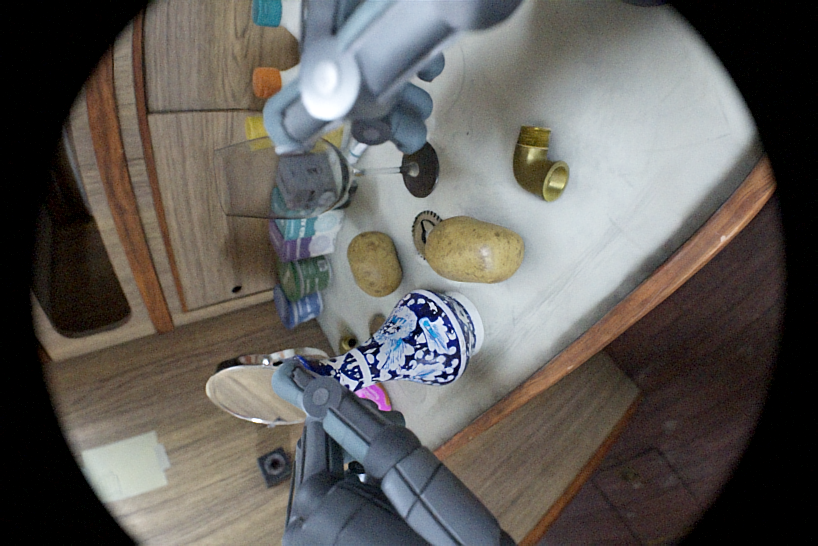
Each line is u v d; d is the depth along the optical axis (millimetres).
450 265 295
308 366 280
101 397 557
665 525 1034
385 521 109
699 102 181
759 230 698
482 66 301
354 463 206
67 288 661
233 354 714
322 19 86
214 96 438
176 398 613
